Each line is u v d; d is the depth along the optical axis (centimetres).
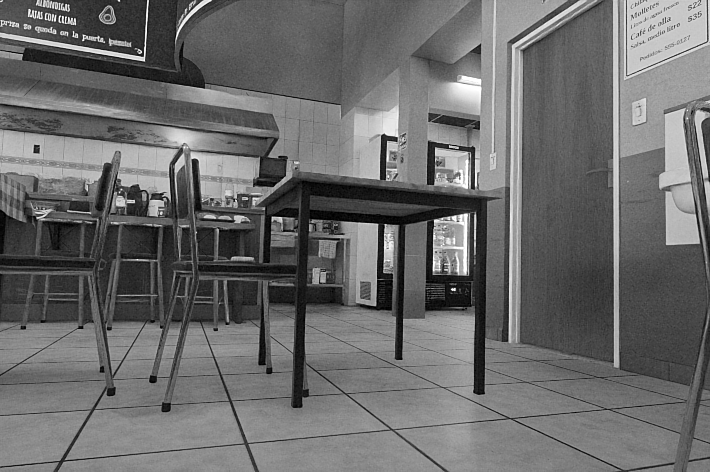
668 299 210.8
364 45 599.7
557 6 284.4
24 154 541.2
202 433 124.4
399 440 123.8
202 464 104.8
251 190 420.4
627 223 232.1
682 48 210.3
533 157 309.6
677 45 212.6
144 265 376.8
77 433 121.5
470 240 586.8
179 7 391.6
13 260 145.0
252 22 640.9
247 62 636.0
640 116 227.7
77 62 534.2
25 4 405.7
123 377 183.4
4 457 105.3
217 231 333.0
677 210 208.3
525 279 310.8
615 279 239.3
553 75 296.3
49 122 550.8
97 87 539.1
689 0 208.5
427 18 442.2
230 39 629.5
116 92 542.3
